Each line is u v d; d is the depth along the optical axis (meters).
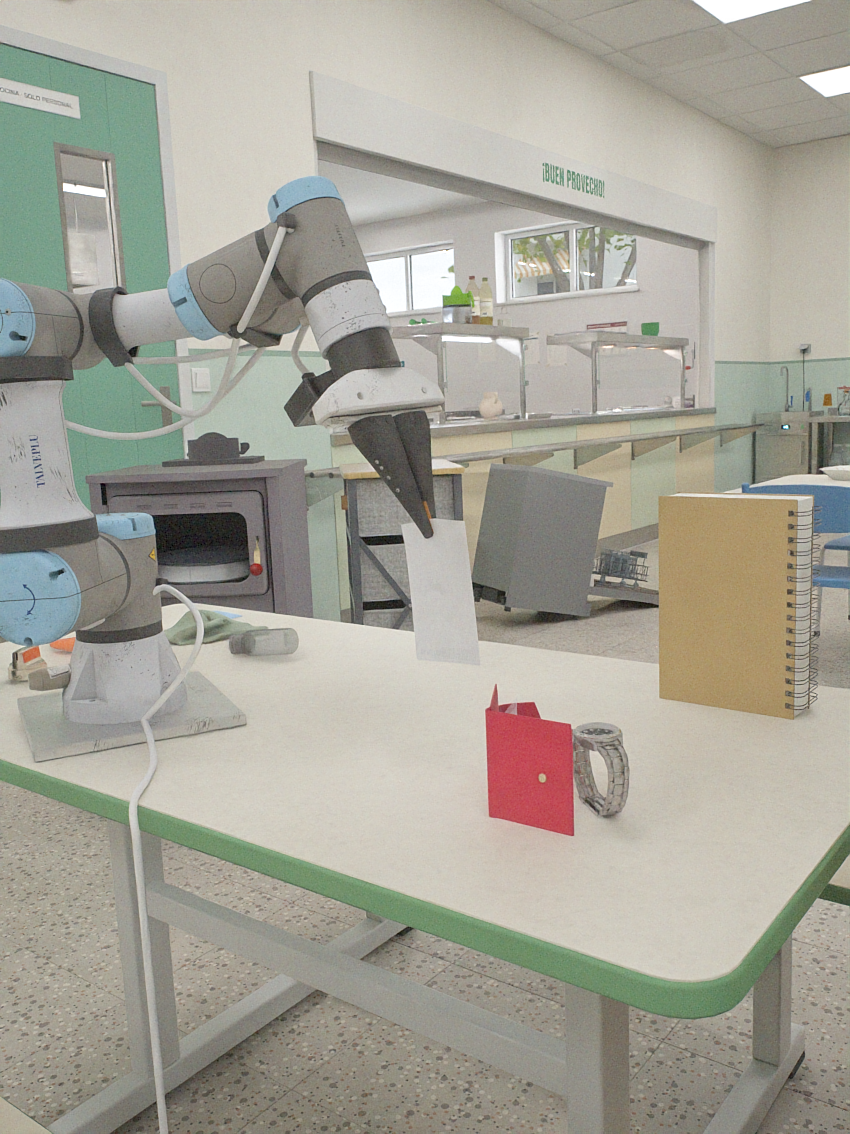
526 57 5.176
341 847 0.742
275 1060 1.534
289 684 1.187
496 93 4.984
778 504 0.962
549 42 5.341
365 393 0.793
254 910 1.997
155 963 1.416
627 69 5.980
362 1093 1.452
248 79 3.716
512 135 5.120
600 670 1.192
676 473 7.009
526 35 5.162
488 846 0.733
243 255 0.821
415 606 0.840
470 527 5.048
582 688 1.122
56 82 3.108
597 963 0.582
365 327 0.802
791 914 0.635
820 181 7.911
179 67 3.468
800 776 0.841
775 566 0.973
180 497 2.299
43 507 0.899
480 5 4.830
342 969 1.160
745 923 0.613
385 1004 1.122
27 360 0.875
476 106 4.858
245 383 3.802
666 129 6.531
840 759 0.876
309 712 1.075
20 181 3.035
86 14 3.174
